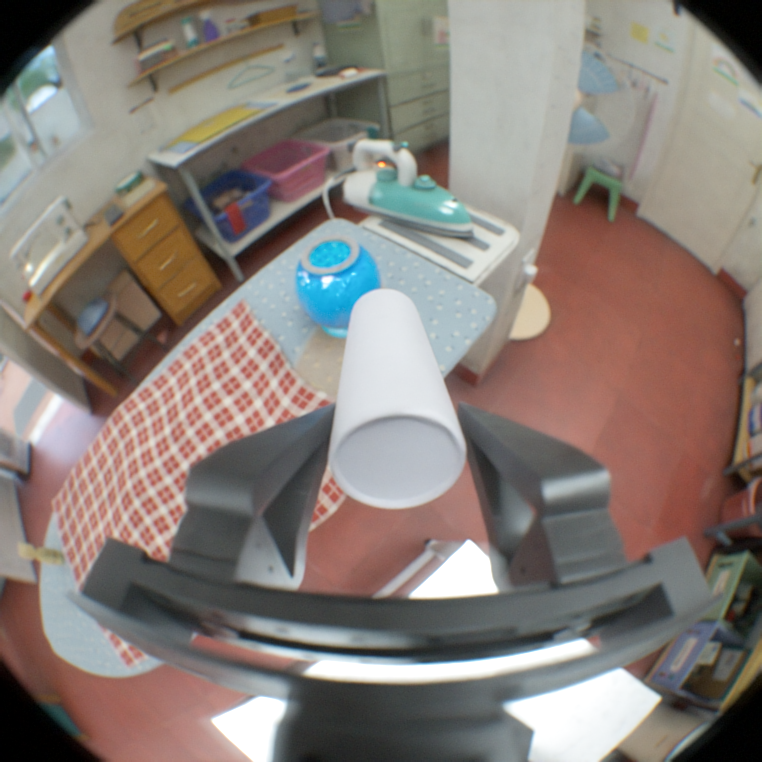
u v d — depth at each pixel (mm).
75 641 255
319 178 1882
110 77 693
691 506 993
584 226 1818
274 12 925
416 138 2117
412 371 131
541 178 572
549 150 517
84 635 268
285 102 1216
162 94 1028
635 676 677
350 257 386
